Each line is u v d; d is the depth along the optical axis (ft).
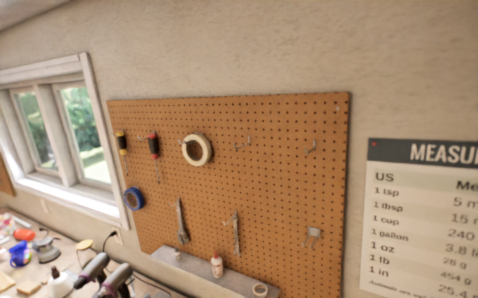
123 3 3.046
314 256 2.627
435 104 1.815
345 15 1.933
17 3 3.449
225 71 2.607
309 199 2.462
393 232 2.219
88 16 3.438
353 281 2.570
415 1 1.707
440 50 1.716
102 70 3.627
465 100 1.726
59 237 6.135
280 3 2.144
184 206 3.466
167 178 3.474
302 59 2.187
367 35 1.899
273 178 2.601
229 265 3.351
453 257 2.038
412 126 1.924
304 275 2.767
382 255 2.330
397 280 2.328
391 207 2.166
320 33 2.056
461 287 2.073
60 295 4.266
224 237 3.240
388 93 1.940
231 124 2.669
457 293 2.102
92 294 4.364
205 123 2.845
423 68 1.789
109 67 3.528
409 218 2.119
